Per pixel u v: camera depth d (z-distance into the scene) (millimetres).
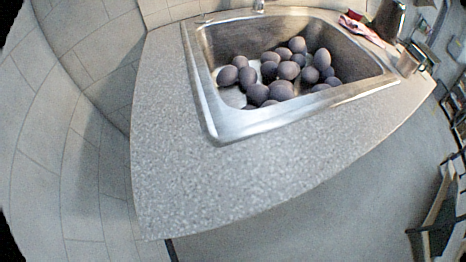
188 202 164
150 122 222
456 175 525
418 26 727
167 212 157
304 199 976
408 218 734
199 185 175
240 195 169
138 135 210
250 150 197
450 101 1221
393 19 329
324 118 219
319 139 202
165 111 232
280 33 498
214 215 157
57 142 271
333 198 960
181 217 155
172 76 275
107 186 498
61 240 141
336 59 473
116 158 645
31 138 148
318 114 223
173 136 209
